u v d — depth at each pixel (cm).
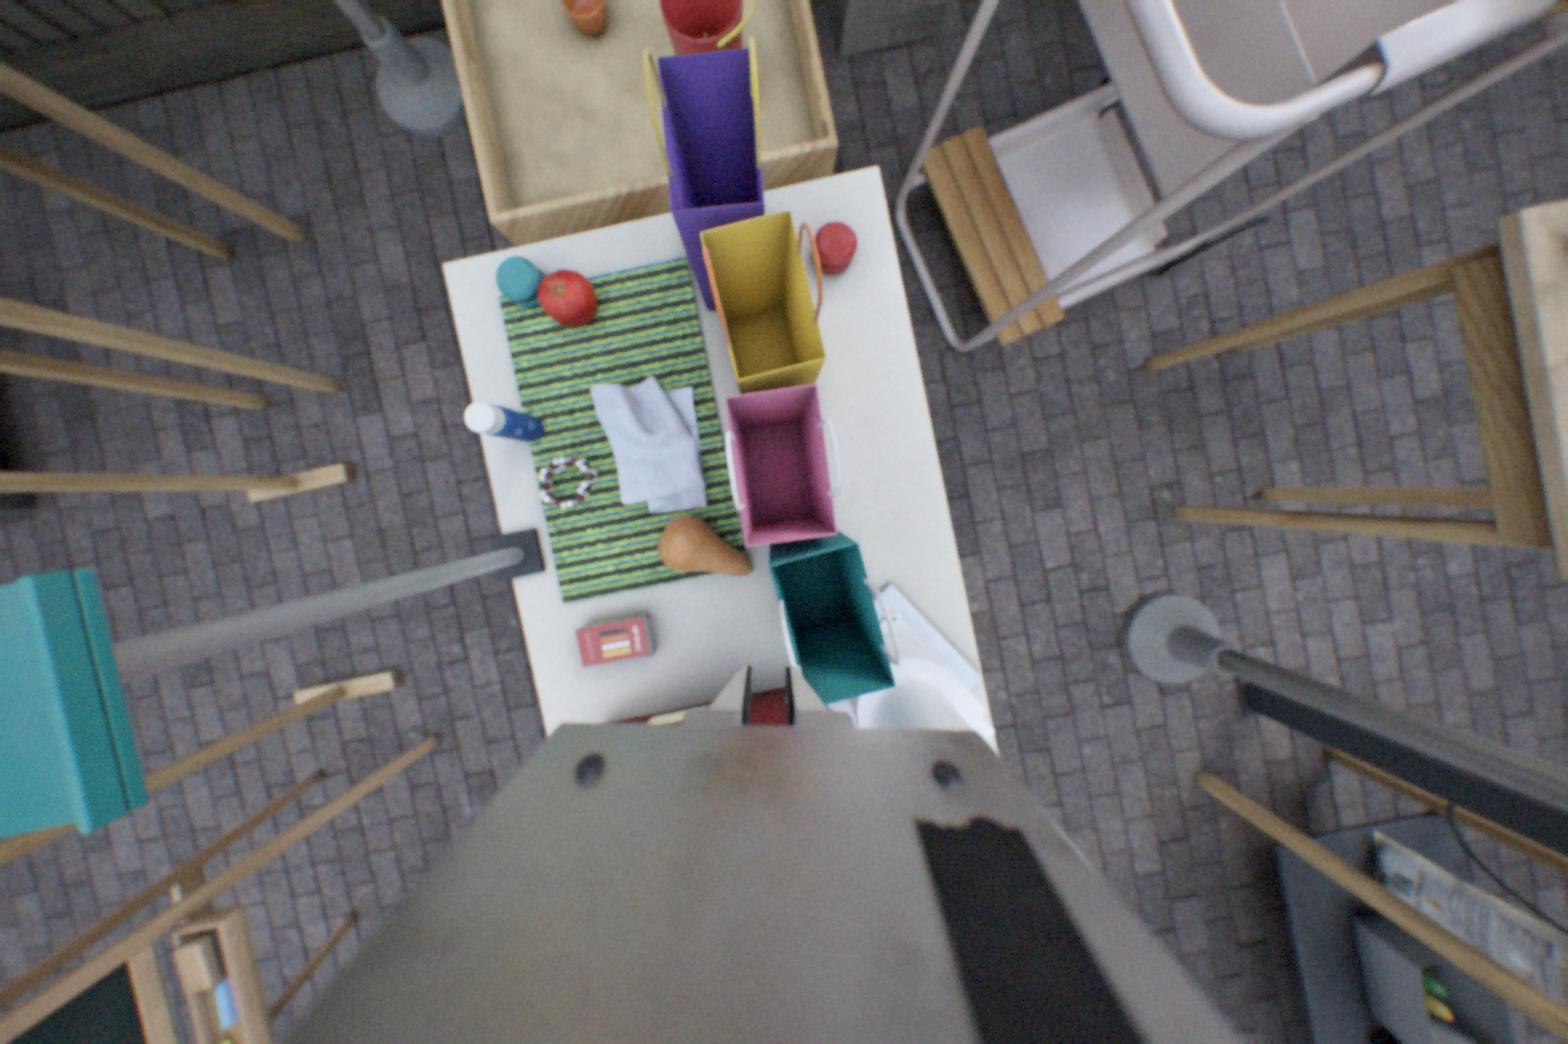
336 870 123.5
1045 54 115.8
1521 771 60.9
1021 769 120.0
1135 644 115.2
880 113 116.7
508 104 63.7
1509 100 114.2
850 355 46.8
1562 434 55.6
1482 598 117.3
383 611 121.7
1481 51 114.2
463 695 122.0
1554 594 116.9
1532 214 55.1
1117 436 117.7
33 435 122.1
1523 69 114.0
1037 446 118.1
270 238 119.8
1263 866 119.7
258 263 120.1
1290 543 117.6
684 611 47.7
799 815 7.2
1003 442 118.2
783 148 58.2
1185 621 112.8
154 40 108.1
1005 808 7.4
